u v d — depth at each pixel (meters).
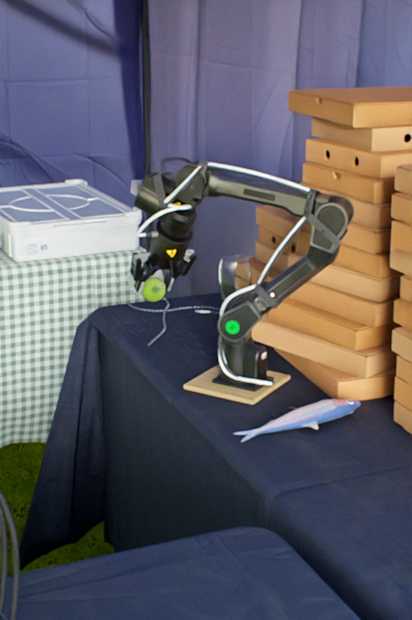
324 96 2.153
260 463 1.698
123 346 2.279
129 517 2.421
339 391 1.938
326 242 1.861
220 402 1.950
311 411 1.833
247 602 1.311
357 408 1.922
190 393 1.993
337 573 1.416
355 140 2.070
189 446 1.951
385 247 1.955
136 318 2.452
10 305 2.939
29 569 2.722
